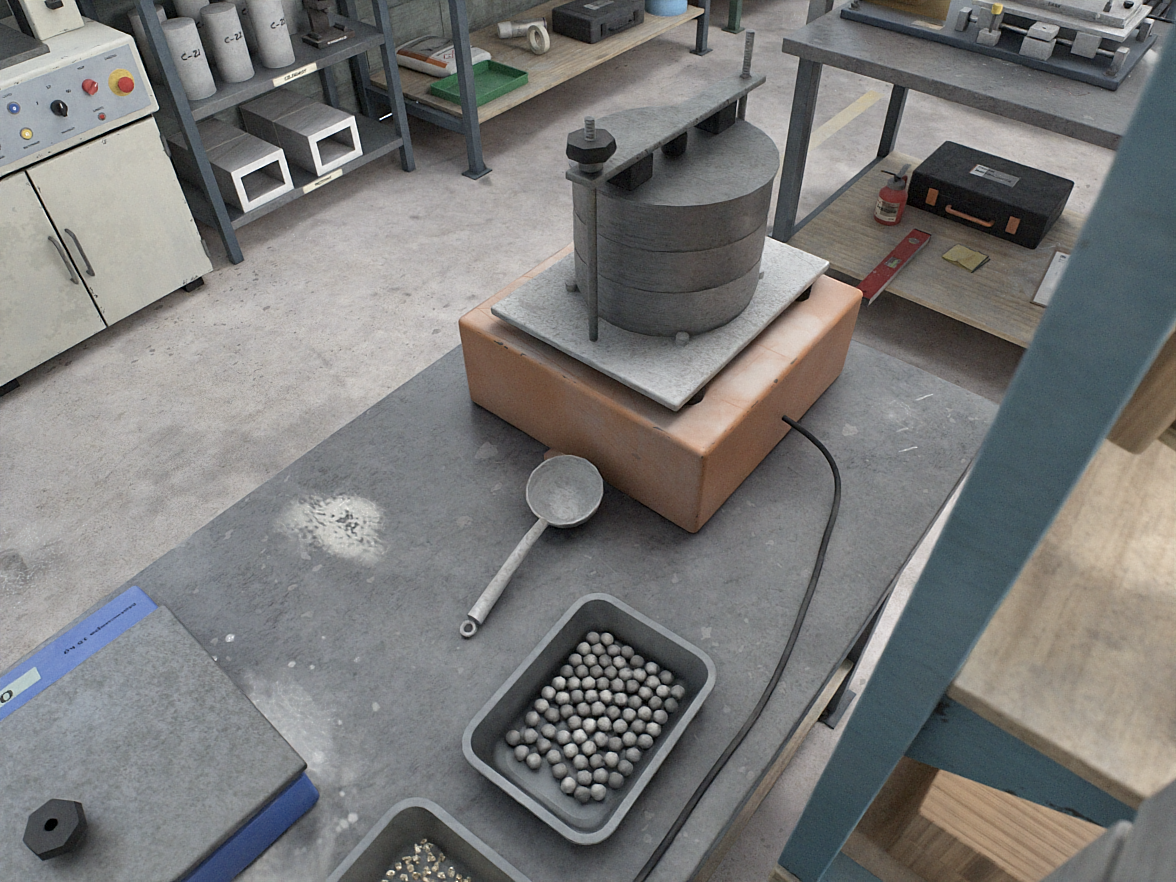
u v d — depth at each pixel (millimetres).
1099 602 362
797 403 948
